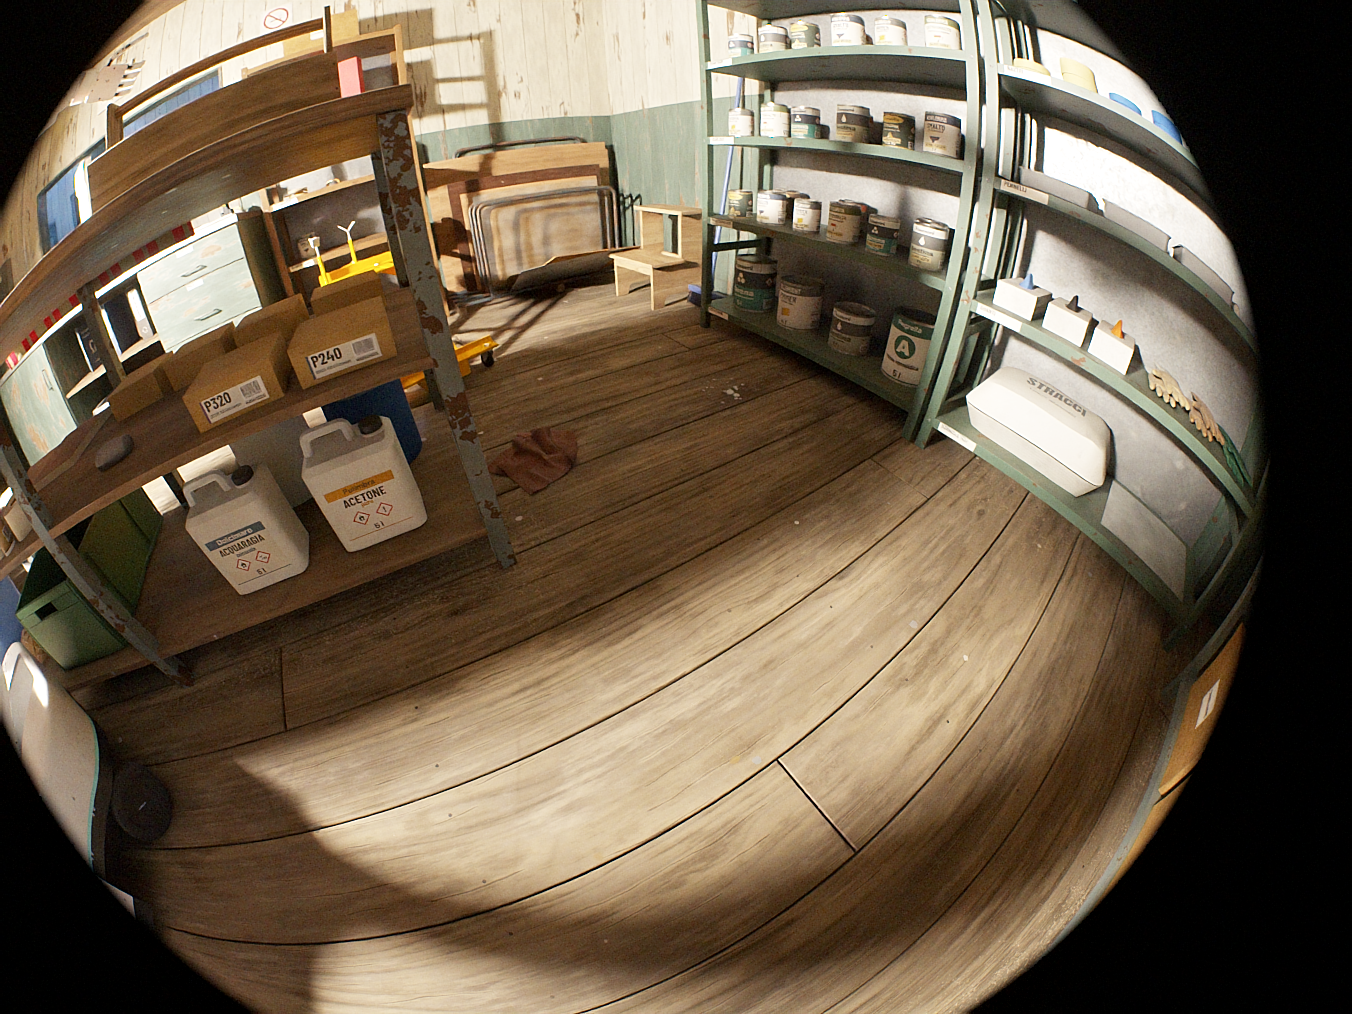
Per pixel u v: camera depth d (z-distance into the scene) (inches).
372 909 15.66
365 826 20.35
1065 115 19.54
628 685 29.02
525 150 92.01
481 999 11.56
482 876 18.59
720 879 18.02
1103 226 18.43
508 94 83.52
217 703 25.83
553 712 27.65
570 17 76.02
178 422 22.85
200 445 19.83
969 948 8.58
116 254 18.86
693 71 67.93
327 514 29.53
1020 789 16.84
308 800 21.08
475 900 17.26
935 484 42.12
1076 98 13.75
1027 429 34.66
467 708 27.89
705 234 67.42
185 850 14.16
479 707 27.97
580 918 16.62
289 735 24.87
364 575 30.94
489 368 70.41
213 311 59.79
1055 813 13.82
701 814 21.47
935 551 35.12
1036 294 30.26
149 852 11.86
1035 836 13.31
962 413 44.57
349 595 35.94
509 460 49.69
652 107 83.21
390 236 37.26
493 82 80.09
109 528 25.72
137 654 22.71
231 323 32.71
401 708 27.67
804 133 44.81
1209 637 13.86
